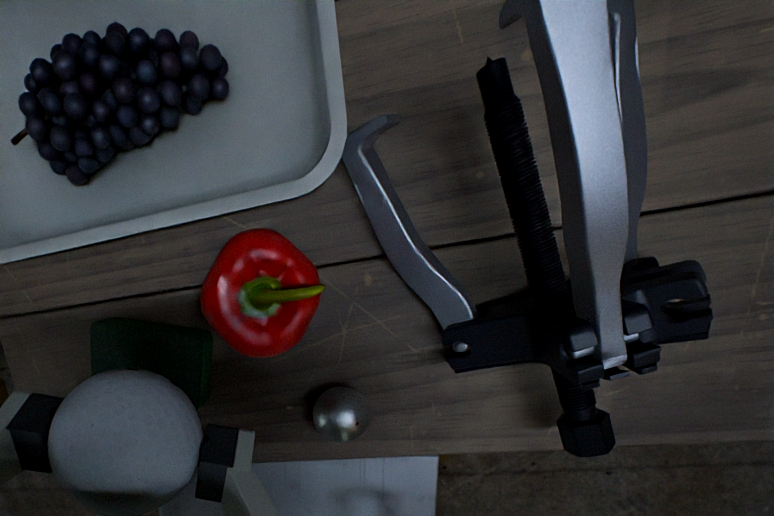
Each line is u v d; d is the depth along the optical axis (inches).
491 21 10.22
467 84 10.67
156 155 12.74
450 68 10.66
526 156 8.97
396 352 12.95
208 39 11.55
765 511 39.99
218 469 4.73
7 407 4.82
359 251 12.37
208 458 4.72
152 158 12.79
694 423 11.68
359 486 22.33
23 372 16.33
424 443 13.57
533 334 9.83
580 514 43.97
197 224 13.20
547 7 5.80
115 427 4.19
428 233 11.83
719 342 11.02
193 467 4.79
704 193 10.24
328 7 9.59
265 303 10.77
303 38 11.01
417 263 11.25
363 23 10.80
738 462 39.33
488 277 11.80
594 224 6.77
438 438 13.42
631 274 9.28
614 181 6.43
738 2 9.20
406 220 11.24
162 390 4.62
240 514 4.54
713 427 11.61
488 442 13.10
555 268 9.52
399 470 21.57
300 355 13.66
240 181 12.40
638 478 41.69
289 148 11.87
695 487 40.76
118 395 4.35
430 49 10.64
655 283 8.30
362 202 11.43
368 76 11.10
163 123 11.49
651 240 10.73
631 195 9.85
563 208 7.26
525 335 10.06
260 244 10.53
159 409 4.42
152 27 11.78
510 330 10.25
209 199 12.23
